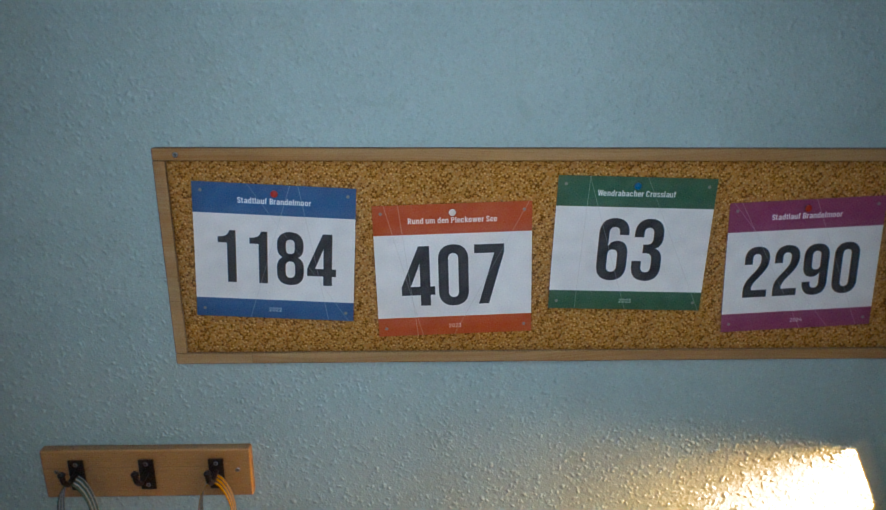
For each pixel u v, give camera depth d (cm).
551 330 102.7
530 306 101.3
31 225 96.5
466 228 97.4
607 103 93.6
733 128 95.2
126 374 103.9
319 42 90.2
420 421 107.8
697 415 108.9
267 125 93.2
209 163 93.7
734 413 108.9
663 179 96.1
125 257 98.3
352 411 106.9
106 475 107.3
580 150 94.1
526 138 94.8
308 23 89.4
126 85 91.1
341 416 107.1
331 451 109.0
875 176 96.9
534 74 92.2
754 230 98.7
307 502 111.7
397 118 93.5
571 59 91.8
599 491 112.7
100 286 99.5
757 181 96.6
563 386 106.6
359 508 112.3
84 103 91.7
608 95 93.3
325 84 91.8
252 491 108.9
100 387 104.4
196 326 100.9
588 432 109.2
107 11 88.3
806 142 96.1
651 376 106.5
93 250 97.9
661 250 99.2
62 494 106.2
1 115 91.9
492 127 94.2
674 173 95.9
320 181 94.9
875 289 102.2
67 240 97.3
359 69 91.4
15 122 92.2
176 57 90.2
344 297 100.0
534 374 105.8
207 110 92.4
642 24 90.7
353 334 102.0
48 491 107.8
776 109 94.5
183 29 89.2
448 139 94.5
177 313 99.6
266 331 101.4
